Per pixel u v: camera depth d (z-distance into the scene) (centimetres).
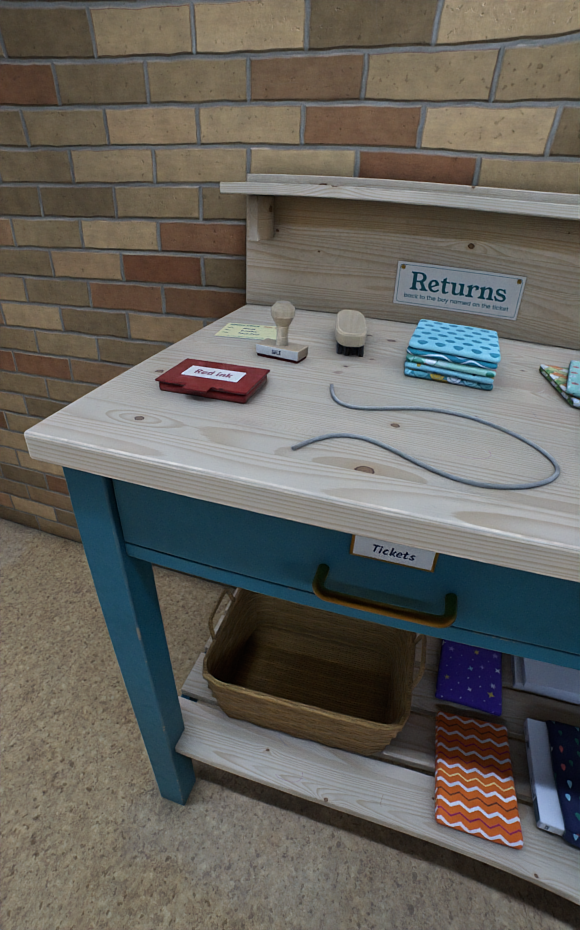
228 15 69.7
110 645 119.7
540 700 86.6
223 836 83.6
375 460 40.7
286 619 98.4
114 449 40.4
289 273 84.9
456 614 38.5
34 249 102.0
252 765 75.0
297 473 38.3
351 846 83.1
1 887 76.7
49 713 102.2
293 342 69.3
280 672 90.2
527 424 48.7
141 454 39.9
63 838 82.1
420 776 74.2
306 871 79.6
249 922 73.7
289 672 90.3
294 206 78.5
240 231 86.9
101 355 111.5
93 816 85.2
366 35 66.0
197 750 76.7
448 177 72.2
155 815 86.0
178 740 78.0
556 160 66.6
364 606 39.0
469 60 64.0
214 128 78.6
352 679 89.4
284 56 70.2
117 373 112.8
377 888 77.9
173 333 102.6
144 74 77.3
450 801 69.1
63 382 119.7
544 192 66.5
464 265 75.2
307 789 72.0
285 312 58.5
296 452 41.2
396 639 91.6
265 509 38.0
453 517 34.1
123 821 84.8
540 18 60.1
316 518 36.9
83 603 131.3
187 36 72.7
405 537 35.2
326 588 40.4
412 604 42.2
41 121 86.8
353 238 78.4
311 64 69.7
